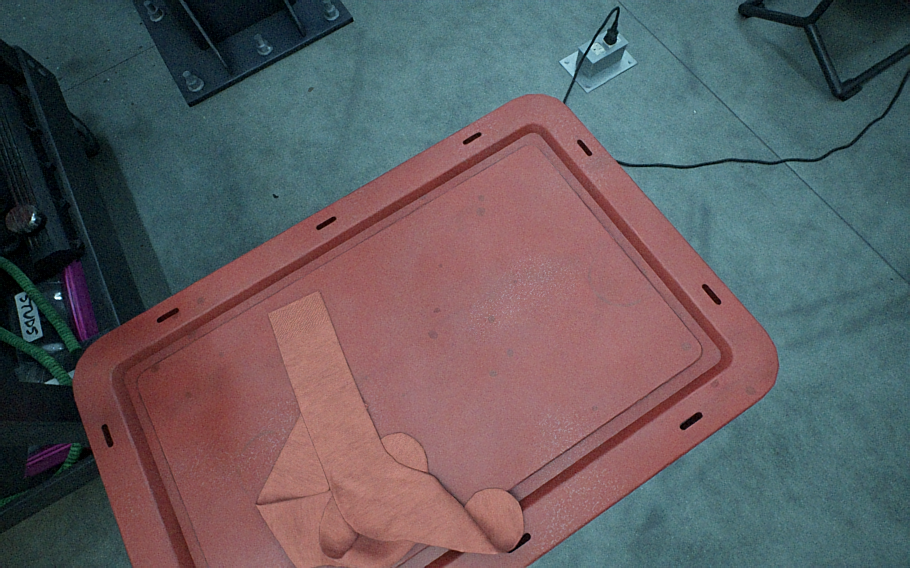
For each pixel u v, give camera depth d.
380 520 0.506
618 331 0.557
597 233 0.597
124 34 1.268
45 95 0.938
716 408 0.518
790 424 0.866
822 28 1.131
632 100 1.103
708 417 0.516
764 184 1.016
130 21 1.281
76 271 0.857
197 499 0.529
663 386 0.542
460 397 0.545
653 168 1.045
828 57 1.019
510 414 0.536
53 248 0.826
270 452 0.539
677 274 0.567
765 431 0.865
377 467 0.520
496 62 1.161
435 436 0.533
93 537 0.882
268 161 1.114
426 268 0.597
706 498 0.838
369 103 1.147
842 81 1.083
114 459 0.542
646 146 1.063
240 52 1.202
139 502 0.526
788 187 1.011
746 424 0.871
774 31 1.138
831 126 1.049
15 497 0.725
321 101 1.158
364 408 0.544
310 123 1.140
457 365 0.556
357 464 0.527
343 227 0.615
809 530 0.812
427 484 0.510
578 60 1.117
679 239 0.581
